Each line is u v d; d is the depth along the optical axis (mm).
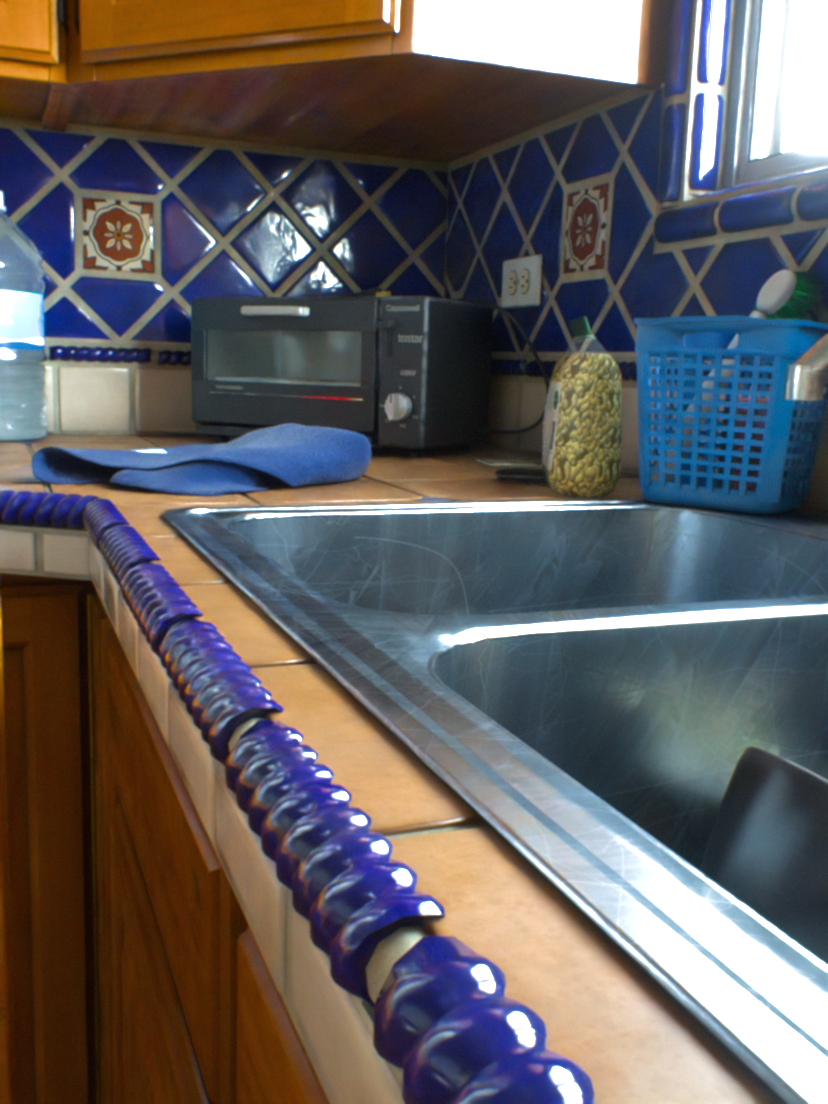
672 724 538
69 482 1041
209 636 477
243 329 1524
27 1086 1188
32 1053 1184
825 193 992
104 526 796
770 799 436
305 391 1486
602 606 976
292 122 1545
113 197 1638
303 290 1764
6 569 959
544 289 1517
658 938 231
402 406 1405
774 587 877
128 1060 914
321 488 1068
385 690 400
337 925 257
